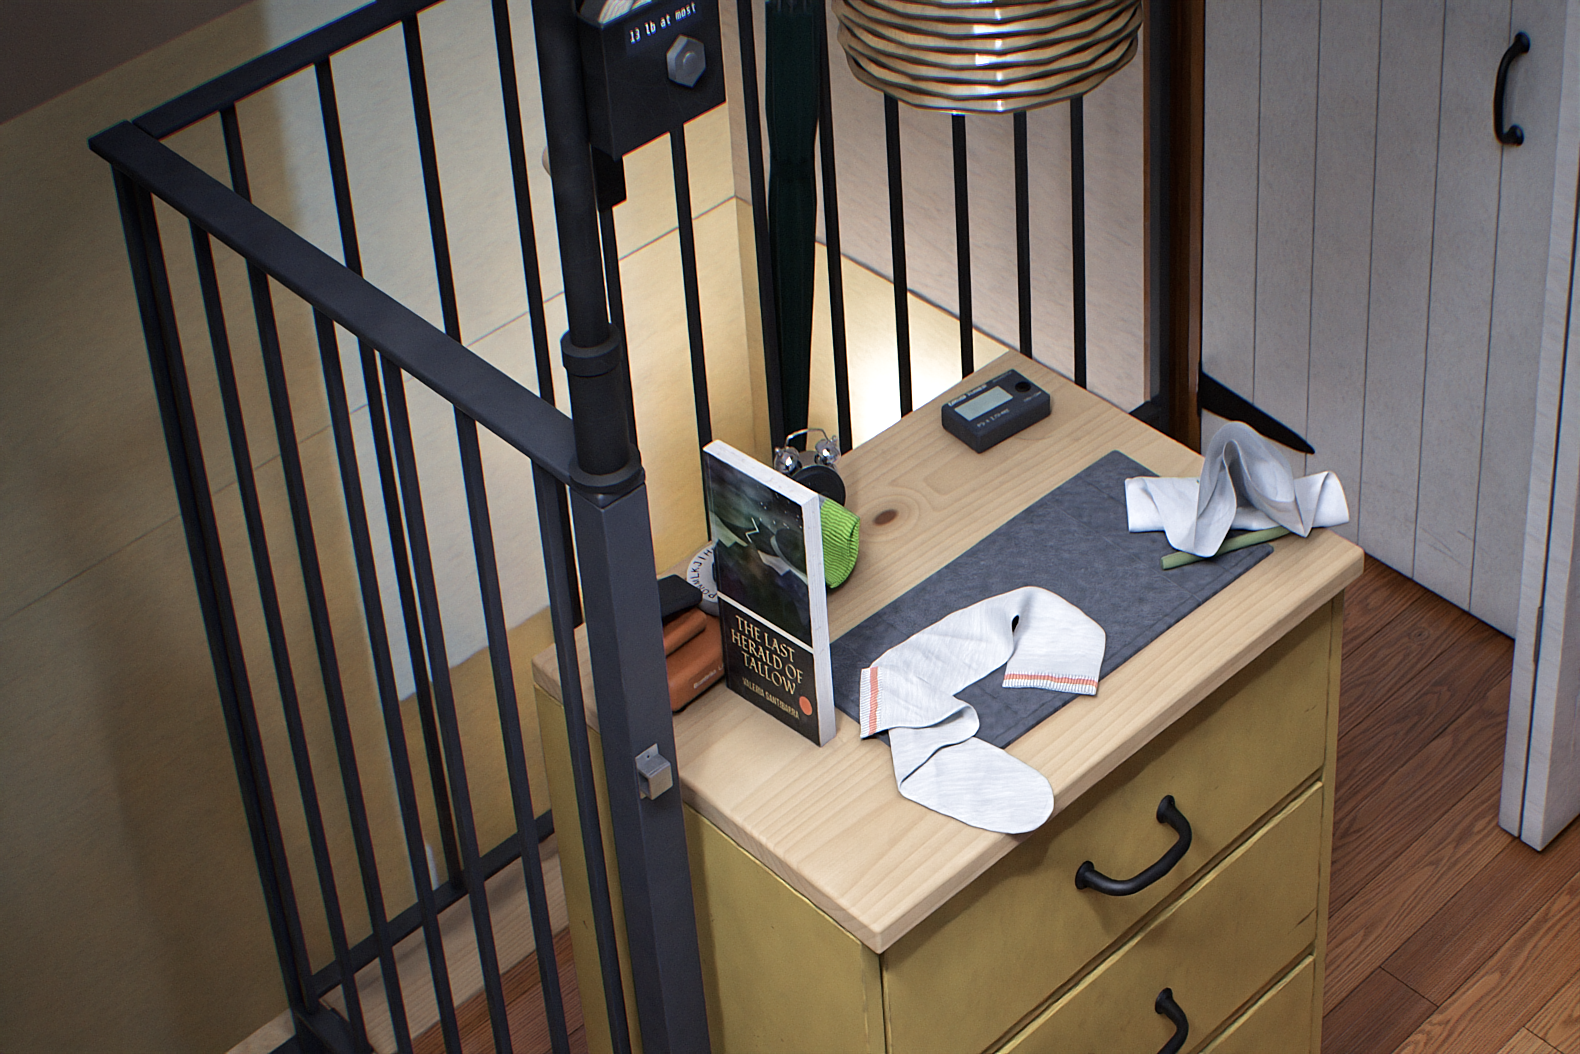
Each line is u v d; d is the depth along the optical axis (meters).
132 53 3.148
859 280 3.885
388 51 3.458
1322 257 3.141
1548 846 2.927
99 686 3.498
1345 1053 2.717
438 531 3.851
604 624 1.818
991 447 2.271
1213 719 2.109
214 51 3.256
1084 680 2.030
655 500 4.161
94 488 3.375
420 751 3.991
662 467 4.145
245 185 2.277
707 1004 2.103
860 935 1.874
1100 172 3.400
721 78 1.663
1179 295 3.388
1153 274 3.317
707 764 1.987
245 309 3.448
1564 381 2.596
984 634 2.071
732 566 1.972
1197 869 2.178
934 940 1.940
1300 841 2.288
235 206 2.066
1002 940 2.006
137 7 3.004
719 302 4.098
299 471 2.165
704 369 2.791
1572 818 2.933
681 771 1.983
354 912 4.013
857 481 2.242
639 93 1.617
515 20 3.595
